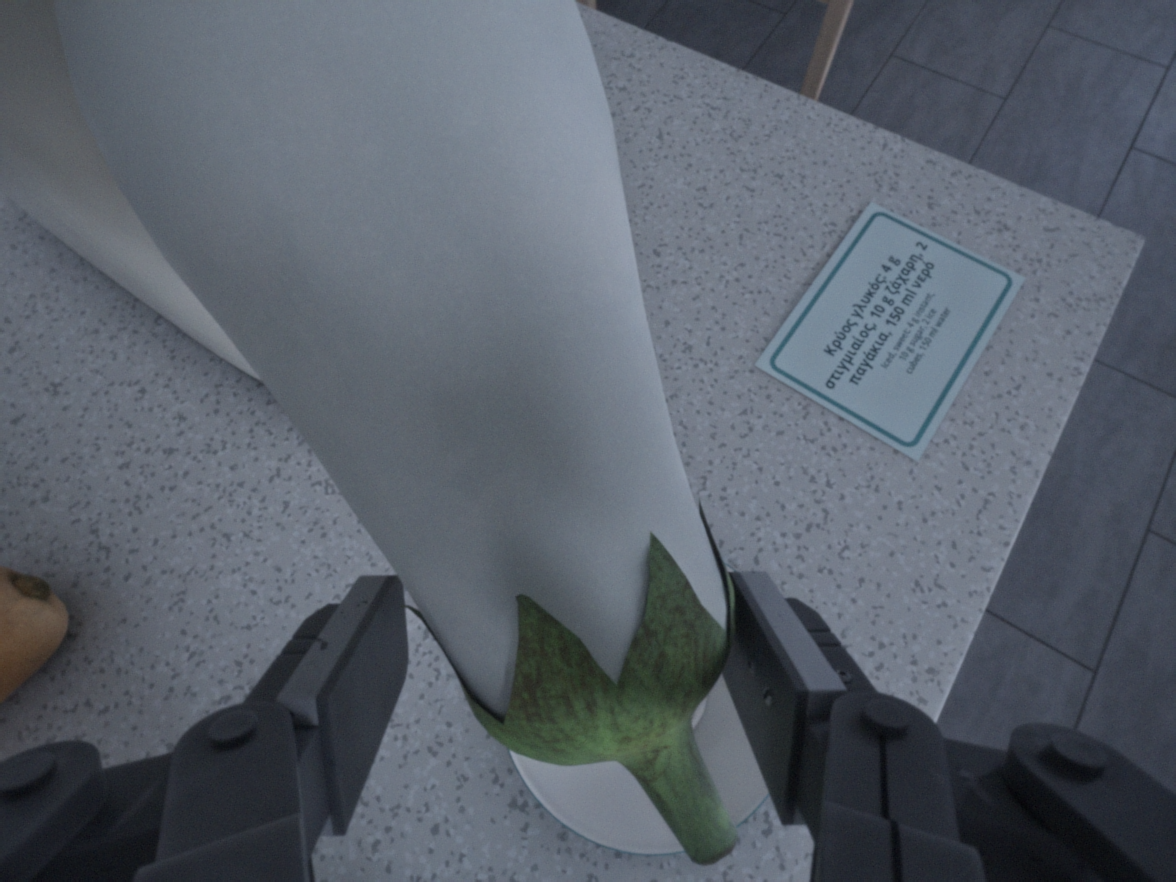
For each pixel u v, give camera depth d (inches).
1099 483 46.69
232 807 2.42
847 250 12.64
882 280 12.36
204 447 11.70
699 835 4.01
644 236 13.01
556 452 3.31
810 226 12.94
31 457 11.76
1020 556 45.04
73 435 11.89
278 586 10.73
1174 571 44.26
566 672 3.42
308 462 11.51
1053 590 44.13
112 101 2.92
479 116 2.89
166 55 2.69
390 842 9.31
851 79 61.90
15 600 9.49
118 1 2.70
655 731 3.65
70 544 11.13
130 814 2.62
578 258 3.30
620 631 3.45
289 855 2.01
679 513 3.82
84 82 3.01
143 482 11.50
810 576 10.44
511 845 9.24
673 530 3.74
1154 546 44.92
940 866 1.98
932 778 2.58
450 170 2.89
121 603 10.73
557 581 3.39
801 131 13.84
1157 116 58.78
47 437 11.90
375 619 3.89
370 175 2.80
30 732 10.05
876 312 12.11
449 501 3.31
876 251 12.61
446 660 10.19
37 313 12.91
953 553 10.49
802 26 64.76
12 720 10.12
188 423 11.89
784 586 10.40
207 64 2.66
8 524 11.31
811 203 13.14
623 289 3.63
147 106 2.81
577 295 3.30
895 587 10.33
